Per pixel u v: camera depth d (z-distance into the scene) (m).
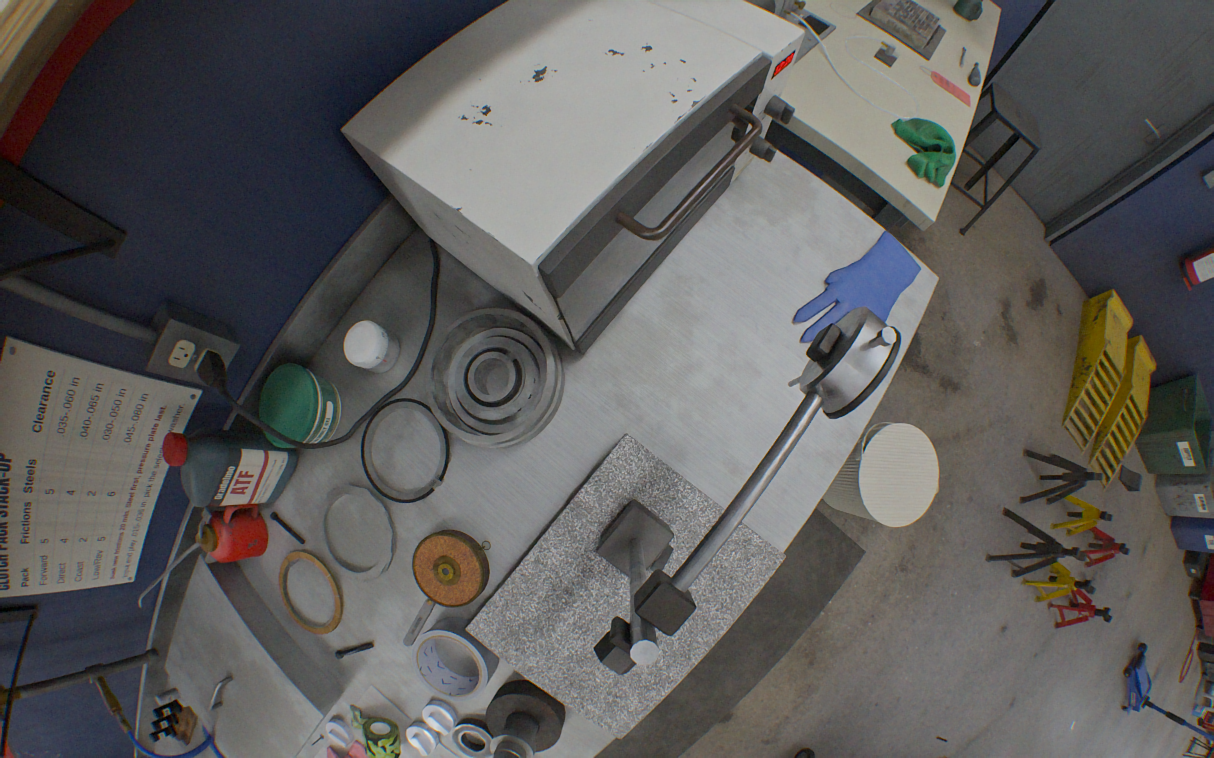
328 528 0.490
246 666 0.372
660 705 1.221
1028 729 1.066
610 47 0.325
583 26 0.333
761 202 0.572
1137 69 0.495
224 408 0.429
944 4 0.747
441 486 0.503
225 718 0.345
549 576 0.421
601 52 0.323
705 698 1.223
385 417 0.518
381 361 0.499
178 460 0.294
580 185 0.293
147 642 0.359
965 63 0.677
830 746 1.164
